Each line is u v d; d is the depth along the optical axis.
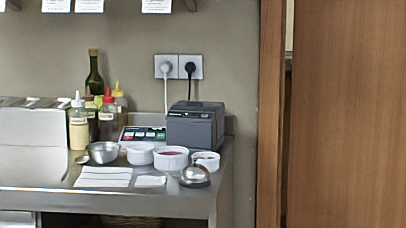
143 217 2.023
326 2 2.287
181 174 1.689
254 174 2.232
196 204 1.622
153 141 2.026
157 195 1.630
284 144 3.528
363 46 2.306
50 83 2.252
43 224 1.769
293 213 2.488
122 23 2.169
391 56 2.301
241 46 2.134
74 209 1.697
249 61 2.142
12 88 2.276
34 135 2.063
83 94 2.246
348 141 2.394
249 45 2.130
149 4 1.818
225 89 2.175
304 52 2.339
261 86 2.140
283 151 3.538
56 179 1.748
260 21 2.093
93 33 2.190
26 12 2.204
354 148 2.397
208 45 2.148
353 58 2.320
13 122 2.062
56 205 1.701
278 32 2.091
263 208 2.239
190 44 2.155
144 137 2.049
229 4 2.107
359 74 2.331
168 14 2.141
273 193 2.222
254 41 2.124
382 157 2.391
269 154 2.191
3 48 2.245
